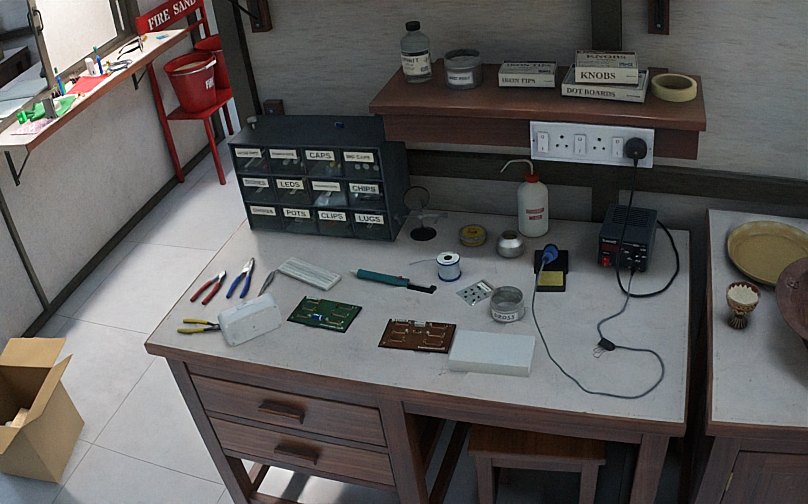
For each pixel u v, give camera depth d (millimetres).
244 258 1865
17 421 2263
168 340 1626
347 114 1891
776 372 1228
